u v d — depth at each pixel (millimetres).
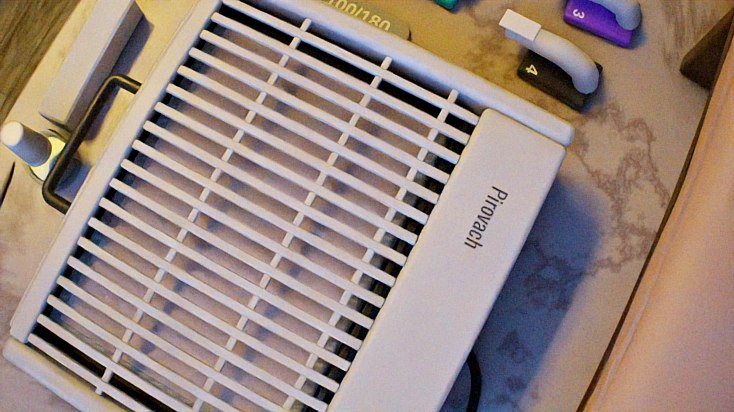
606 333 430
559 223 443
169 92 383
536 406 422
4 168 451
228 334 373
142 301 361
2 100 1263
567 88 451
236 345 372
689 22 471
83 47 441
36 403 421
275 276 363
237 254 365
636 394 293
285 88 399
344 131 379
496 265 363
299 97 398
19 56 1280
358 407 350
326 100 397
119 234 367
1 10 1301
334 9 391
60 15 1296
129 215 369
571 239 441
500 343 429
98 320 374
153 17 471
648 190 447
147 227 368
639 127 456
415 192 372
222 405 351
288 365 355
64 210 386
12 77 1272
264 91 383
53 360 363
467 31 468
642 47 467
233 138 379
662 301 304
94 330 358
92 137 455
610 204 446
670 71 464
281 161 391
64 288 378
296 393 352
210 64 386
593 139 454
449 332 357
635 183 448
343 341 357
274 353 356
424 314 358
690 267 302
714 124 326
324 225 384
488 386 424
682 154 452
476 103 387
